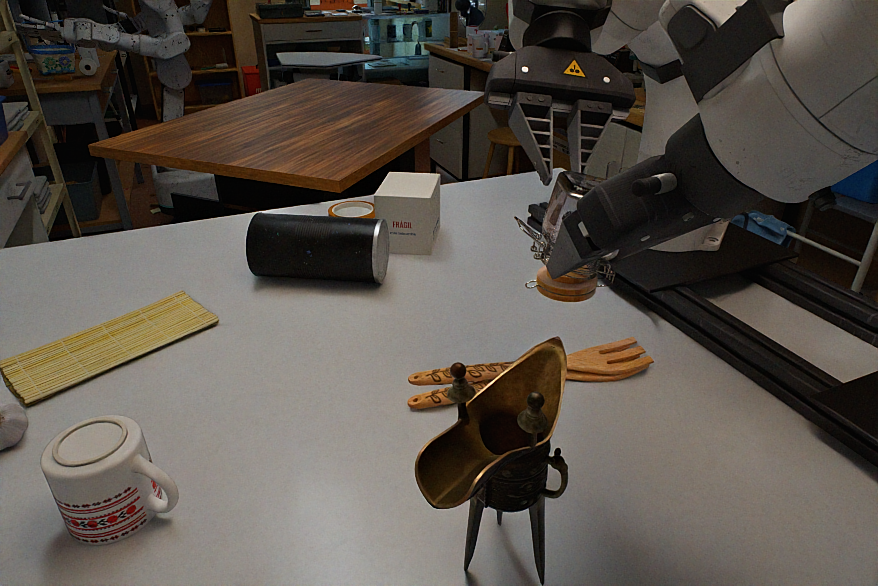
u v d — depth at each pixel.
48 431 0.651
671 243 0.933
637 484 0.586
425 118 1.898
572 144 0.524
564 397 0.701
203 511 0.558
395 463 0.610
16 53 2.416
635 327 0.833
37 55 2.767
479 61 3.181
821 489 0.581
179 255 1.032
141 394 0.706
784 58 0.275
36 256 1.029
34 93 2.472
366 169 1.489
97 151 1.630
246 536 0.534
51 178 3.122
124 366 0.754
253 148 1.604
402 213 1.000
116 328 0.815
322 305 0.885
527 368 0.469
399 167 2.135
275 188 1.901
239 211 1.939
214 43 5.801
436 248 1.057
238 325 0.837
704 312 0.790
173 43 2.697
